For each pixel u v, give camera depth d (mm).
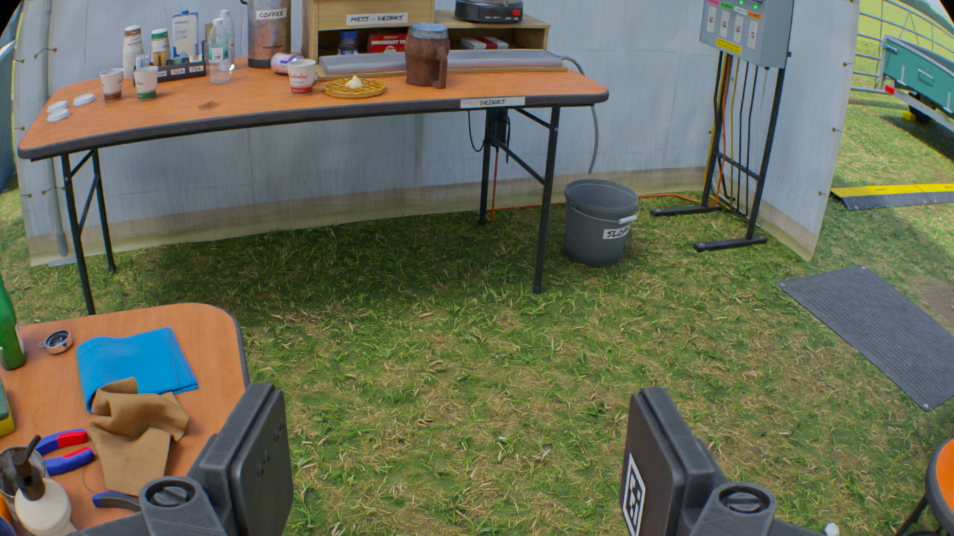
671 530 126
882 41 5060
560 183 3251
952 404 2056
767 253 2962
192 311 993
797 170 2930
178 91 2009
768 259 2912
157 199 2634
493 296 2524
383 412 1961
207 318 981
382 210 3012
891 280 2801
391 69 2168
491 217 2991
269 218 2850
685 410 2033
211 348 921
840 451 1878
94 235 2595
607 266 2756
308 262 2656
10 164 3326
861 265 2928
